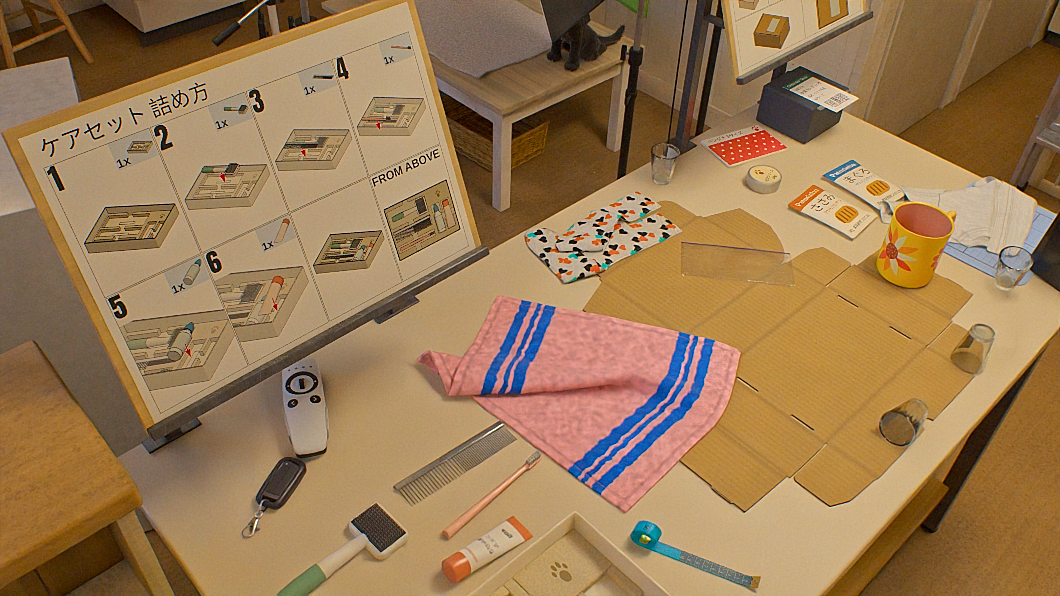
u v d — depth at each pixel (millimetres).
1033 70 3570
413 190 1028
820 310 1284
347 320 999
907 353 1225
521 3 2967
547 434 1103
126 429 1675
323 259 971
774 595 954
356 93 957
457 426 1113
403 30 979
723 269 1345
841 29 1490
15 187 1360
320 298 978
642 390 1154
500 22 2861
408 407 1133
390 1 962
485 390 1135
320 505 1021
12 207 1323
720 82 3034
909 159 1590
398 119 997
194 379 903
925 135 3165
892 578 1861
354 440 1092
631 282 1317
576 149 3023
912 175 1553
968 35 3099
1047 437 2153
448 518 1014
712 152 1580
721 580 966
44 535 755
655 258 1359
